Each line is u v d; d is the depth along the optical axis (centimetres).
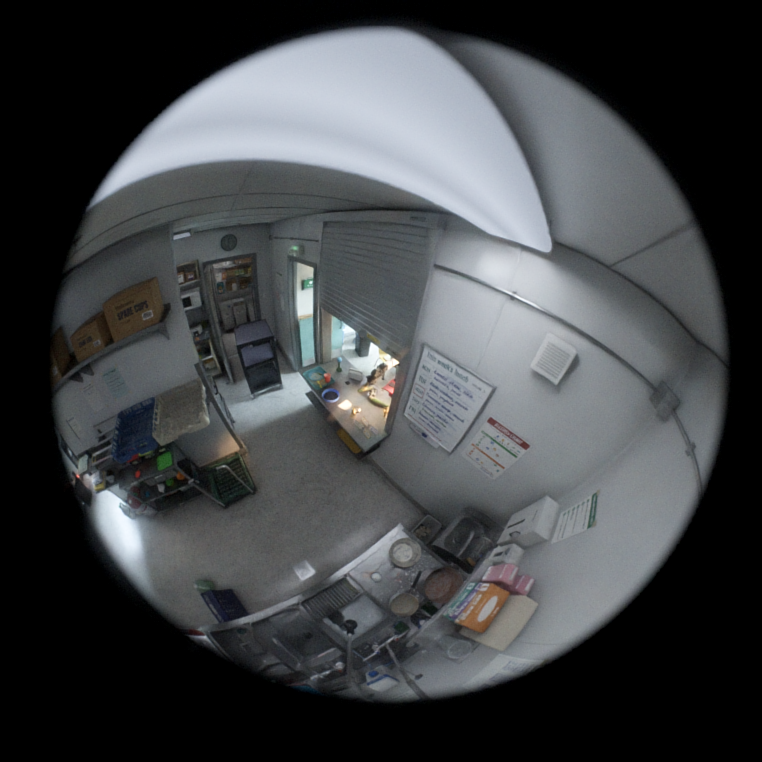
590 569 19.5
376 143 12.9
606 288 44.2
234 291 442.1
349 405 200.0
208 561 83.8
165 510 92.8
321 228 155.9
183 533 92.4
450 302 100.7
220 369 297.2
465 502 137.4
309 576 114.7
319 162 18.3
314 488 199.5
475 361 100.9
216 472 161.1
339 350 407.8
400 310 123.8
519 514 89.3
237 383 303.1
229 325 420.9
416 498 192.0
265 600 76.8
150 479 77.2
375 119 8.3
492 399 99.4
